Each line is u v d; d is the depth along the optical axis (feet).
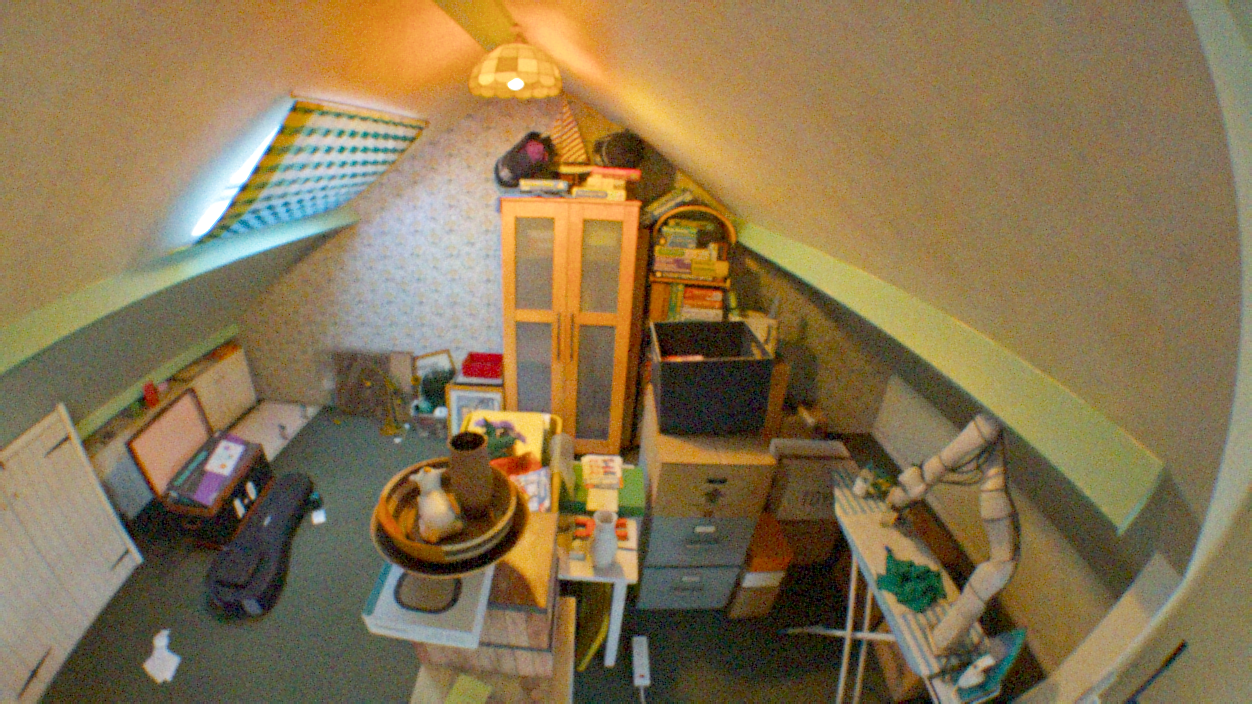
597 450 10.460
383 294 10.566
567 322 9.119
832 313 10.682
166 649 4.265
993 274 1.850
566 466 6.228
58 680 2.527
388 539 2.969
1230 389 0.448
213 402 9.544
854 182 2.545
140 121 2.006
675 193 8.585
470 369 10.135
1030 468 4.296
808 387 11.607
